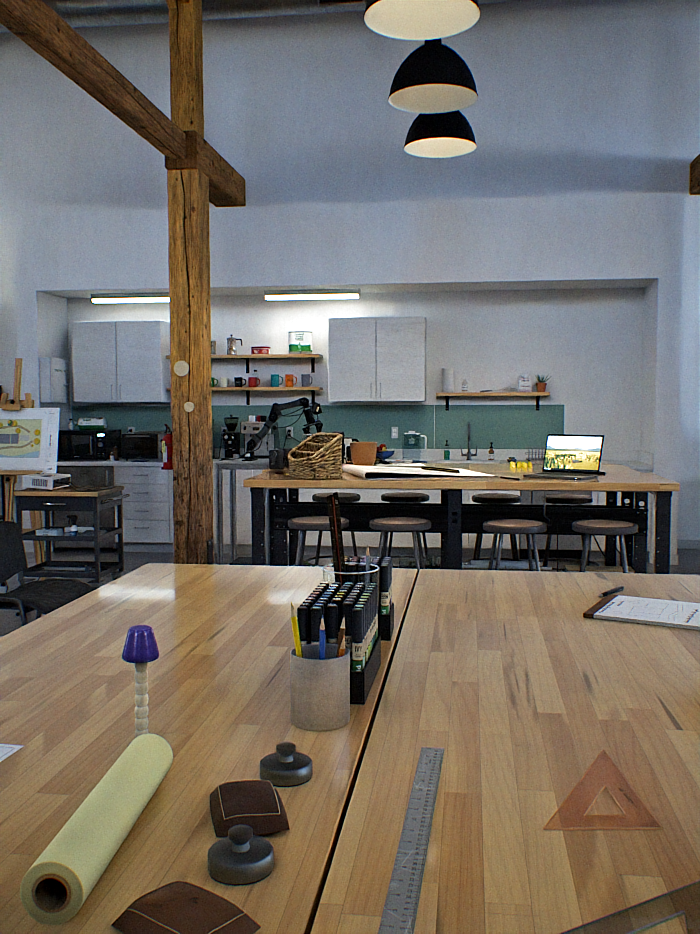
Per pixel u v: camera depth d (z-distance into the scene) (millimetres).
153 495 8509
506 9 8612
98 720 1297
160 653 1642
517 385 8614
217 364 8983
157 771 1028
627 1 8465
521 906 817
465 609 1980
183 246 7570
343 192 8937
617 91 8533
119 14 8382
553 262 7851
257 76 8966
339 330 8469
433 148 6521
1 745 1202
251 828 885
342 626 1305
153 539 8540
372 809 1012
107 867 888
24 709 1345
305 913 807
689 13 8401
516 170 8705
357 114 8865
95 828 858
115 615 1935
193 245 7557
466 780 1088
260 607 2006
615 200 7747
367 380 8468
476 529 5808
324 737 1229
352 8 8191
